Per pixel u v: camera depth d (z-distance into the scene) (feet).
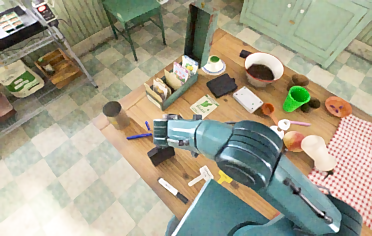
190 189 2.245
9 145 5.064
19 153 4.959
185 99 2.879
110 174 4.718
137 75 6.307
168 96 2.764
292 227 1.290
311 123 2.697
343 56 6.844
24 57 5.485
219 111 2.780
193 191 2.235
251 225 1.436
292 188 0.961
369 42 6.402
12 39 4.005
